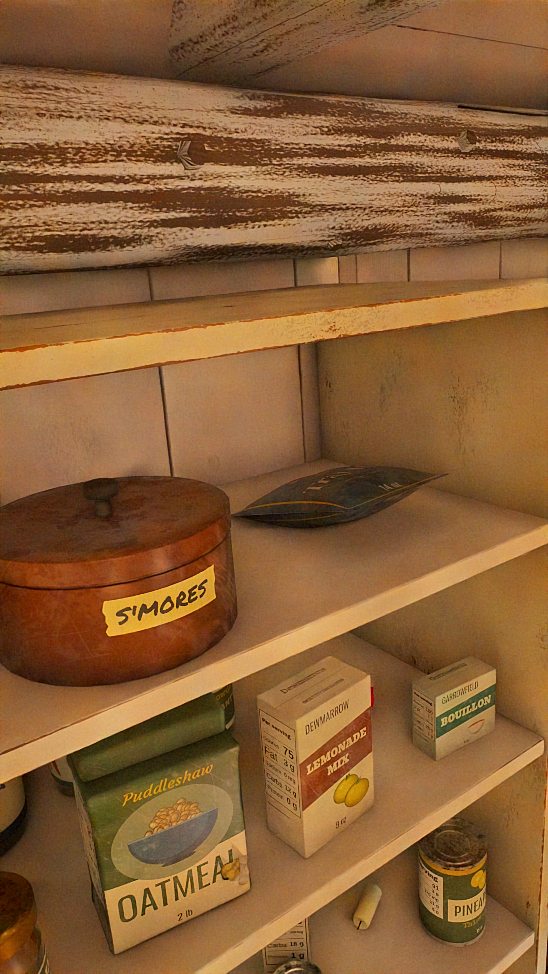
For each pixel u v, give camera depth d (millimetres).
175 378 816
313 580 597
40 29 618
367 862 625
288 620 534
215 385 848
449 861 803
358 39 769
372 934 845
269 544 680
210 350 424
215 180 652
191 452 848
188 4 627
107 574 443
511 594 751
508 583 751
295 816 620
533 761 778
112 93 603
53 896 607
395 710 820
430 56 840
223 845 567
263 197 691
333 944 836
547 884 820
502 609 765
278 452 922
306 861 624
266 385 890
